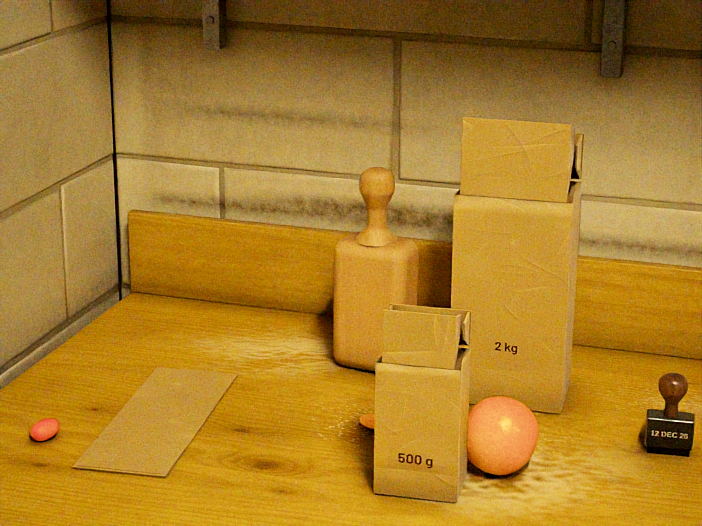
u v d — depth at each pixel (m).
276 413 1.761
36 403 1.781
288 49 2.002
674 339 1.930
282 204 2.073
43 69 1.905
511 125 1.671
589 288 1.944
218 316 2.062
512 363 1.759
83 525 1.501
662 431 1.655
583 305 1.953
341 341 1.873
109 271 2.152
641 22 1.852
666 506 1.551
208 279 2.107
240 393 1.815
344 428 1.723
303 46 1.994
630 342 1.949
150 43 2.059
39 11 1.881
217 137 2.072
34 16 1.870
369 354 1.861
